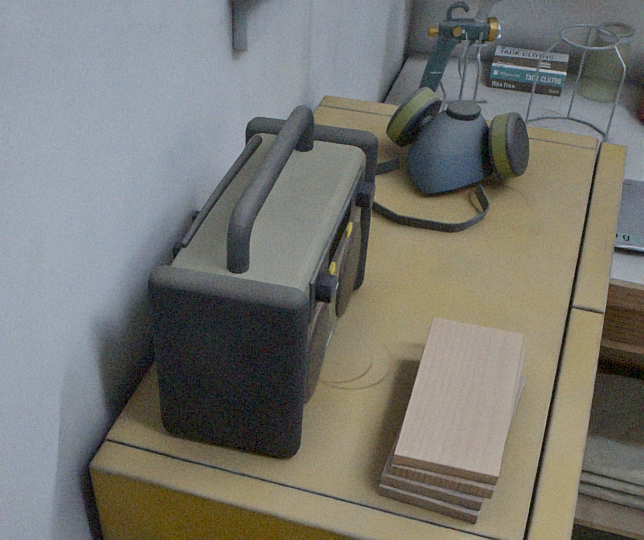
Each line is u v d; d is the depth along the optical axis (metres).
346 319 0.966
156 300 0.735
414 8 1.884
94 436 0.879
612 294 1.402
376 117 1.257
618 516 1.941
